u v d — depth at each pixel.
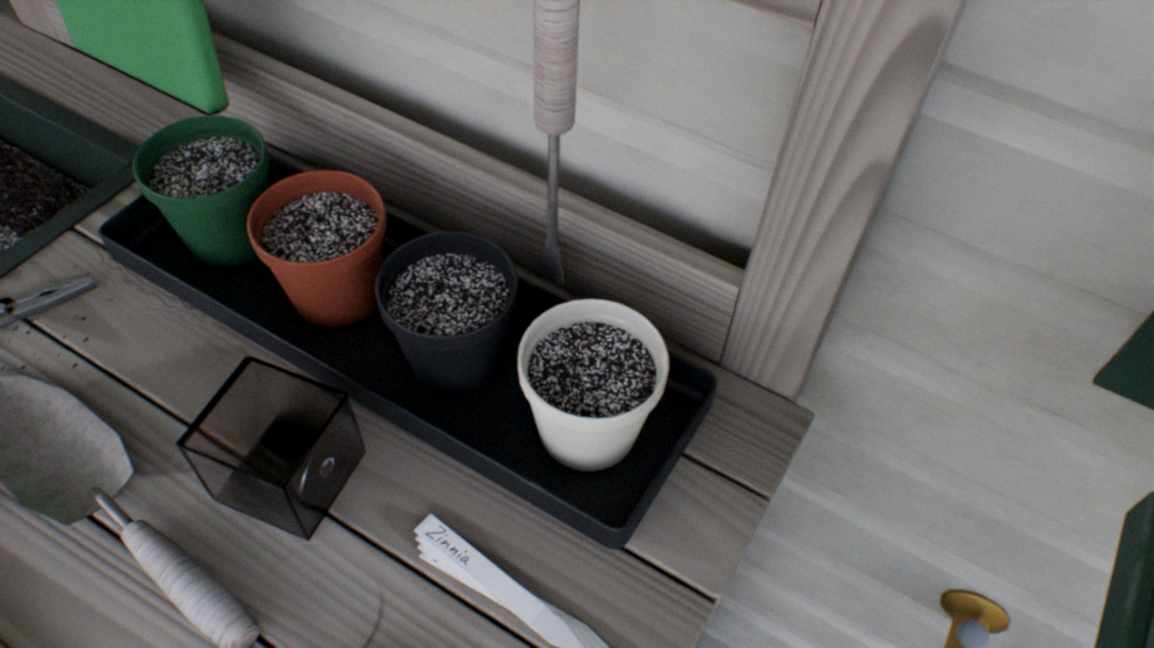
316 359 0.637
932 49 0.427
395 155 0.734
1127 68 0.442
